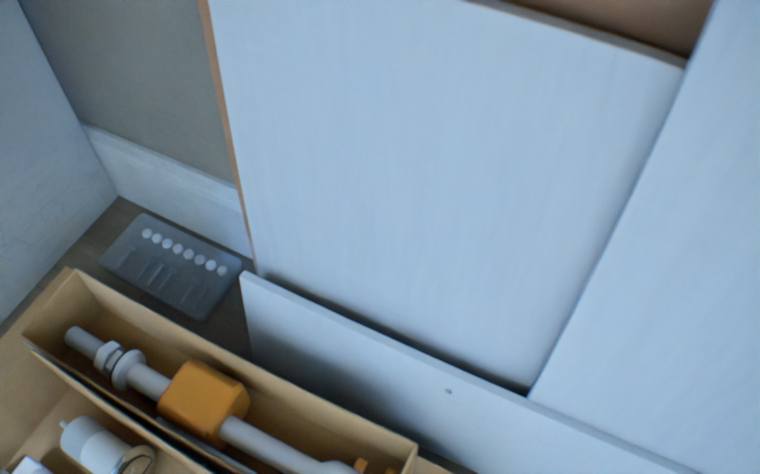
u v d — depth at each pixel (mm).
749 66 214
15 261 641
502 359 464
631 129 273
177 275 694
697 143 248
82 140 673
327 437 512
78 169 684
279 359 590
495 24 270
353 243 450
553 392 431
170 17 461
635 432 417
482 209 360
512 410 458
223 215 656
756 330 299
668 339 337
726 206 261
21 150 595
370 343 491
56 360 477
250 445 471
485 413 478
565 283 370
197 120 561
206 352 515
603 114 275
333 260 480
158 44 497
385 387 526
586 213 323
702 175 257
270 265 537
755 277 278
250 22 342
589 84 268
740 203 256
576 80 270
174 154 636
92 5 498
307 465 460
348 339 503
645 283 317
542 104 289
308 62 344
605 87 265
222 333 648
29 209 634
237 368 505
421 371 482
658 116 261
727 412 354
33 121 595
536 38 265
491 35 276
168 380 508
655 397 379
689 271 297
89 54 564
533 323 413
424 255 419
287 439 510
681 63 244
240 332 648
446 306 450
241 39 356
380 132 356
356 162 385
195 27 456
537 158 314
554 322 402
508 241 369
